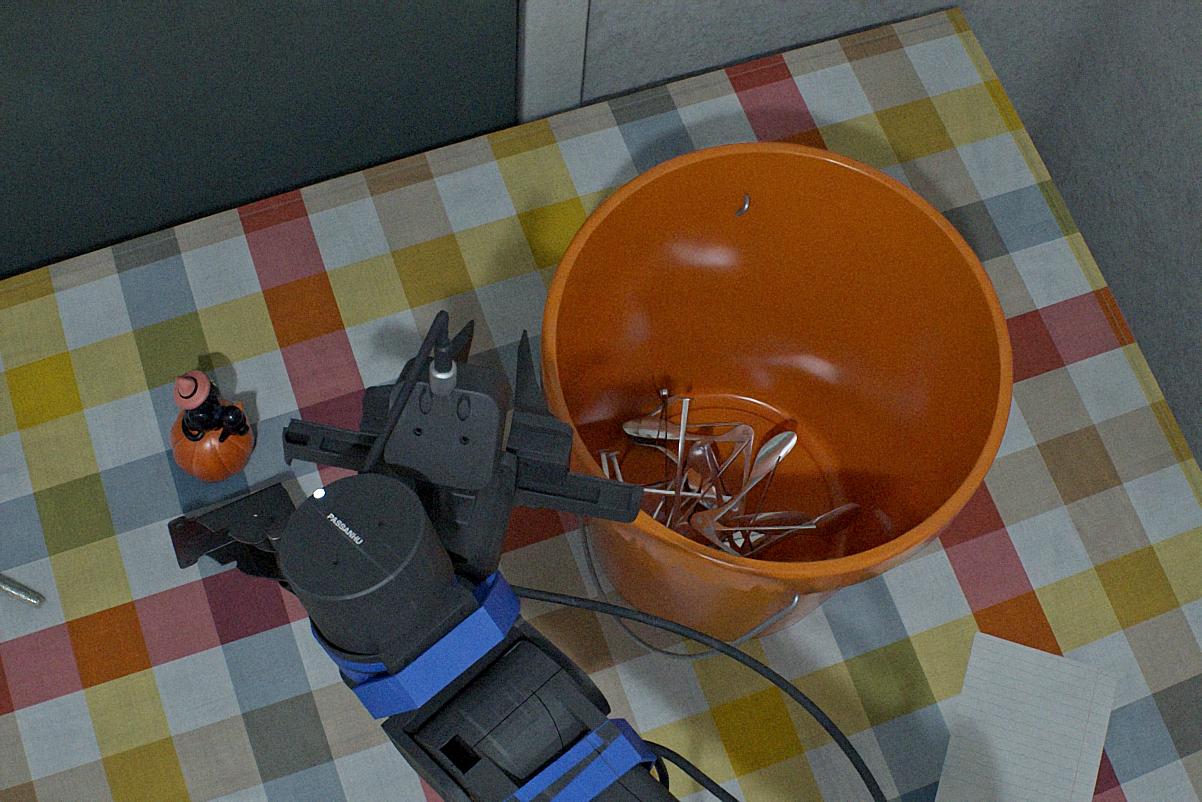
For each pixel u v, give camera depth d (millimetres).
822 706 1117
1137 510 1185
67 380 1176
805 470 1176
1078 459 1197
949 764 1105
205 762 1078
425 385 689
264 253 1224
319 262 1224
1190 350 1557
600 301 1004
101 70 1142
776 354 1145
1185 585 1164
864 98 1306
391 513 668
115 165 1253
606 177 1265
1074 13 1532
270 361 1191
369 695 682
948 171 1285
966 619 1146
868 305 1047
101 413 1168
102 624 1110
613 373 1100
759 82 1306
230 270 1217
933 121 1302
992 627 1145
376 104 1297
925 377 1024
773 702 1116
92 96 1166
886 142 1292
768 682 1122
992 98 1314
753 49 1421
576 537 1154
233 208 1366
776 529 1128
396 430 701
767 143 961
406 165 1259
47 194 1257
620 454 1176
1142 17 1474
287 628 1117
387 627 665
